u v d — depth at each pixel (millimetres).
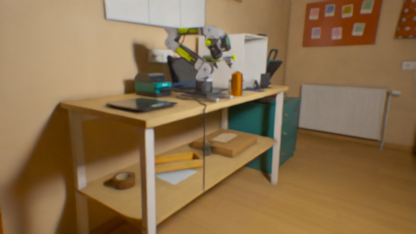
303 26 3559
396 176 2487
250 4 2732
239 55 1843
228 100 1375
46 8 1215
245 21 2695
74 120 1283
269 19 3156
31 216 1281
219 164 1667
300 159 2827
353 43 3245
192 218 1776
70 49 1316
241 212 1849
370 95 3125
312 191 2159
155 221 1092
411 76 2995
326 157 2899
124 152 1659
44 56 1229
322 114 3463
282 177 2395
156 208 1182
